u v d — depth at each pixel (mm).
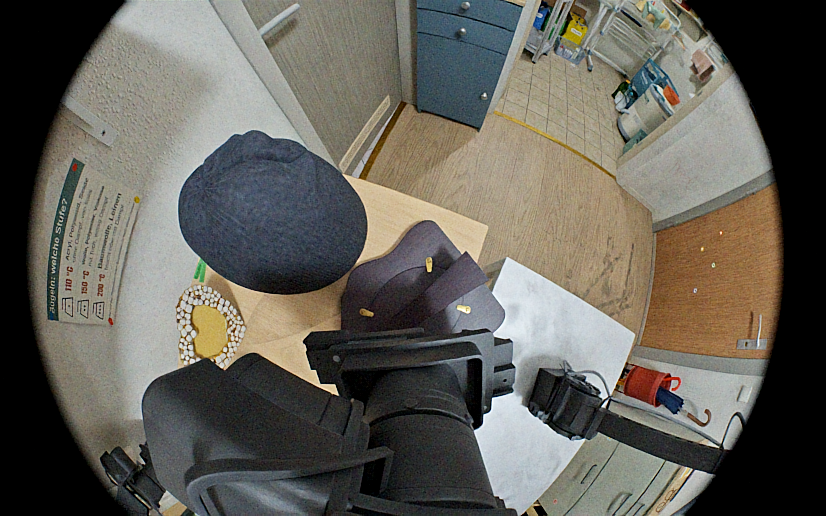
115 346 155
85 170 69
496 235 1209
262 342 308
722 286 411
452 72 915
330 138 910
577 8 1030
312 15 411
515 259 1187
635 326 1081
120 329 171
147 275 231
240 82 273
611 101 1360
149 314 241
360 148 1211
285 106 405
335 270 261
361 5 523
